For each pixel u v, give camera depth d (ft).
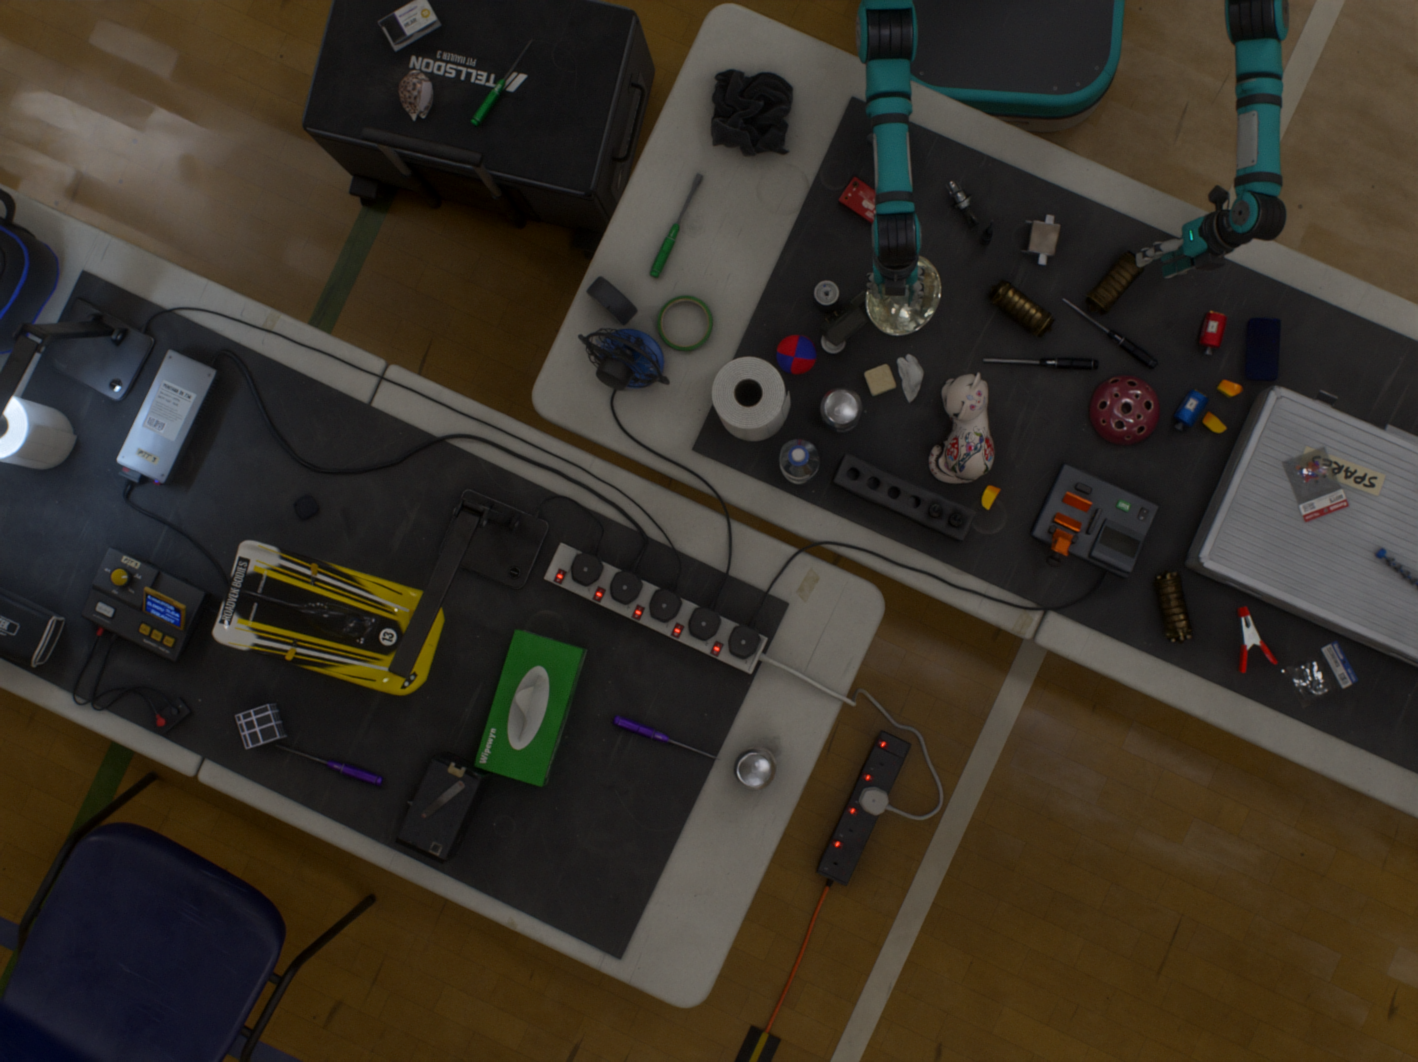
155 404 12.844
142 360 12.957
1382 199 15.148
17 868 15.356
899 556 12.759
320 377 12.962
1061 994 14.993
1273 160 11.753
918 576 12.749
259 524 12.924
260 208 15.499
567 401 12.889
